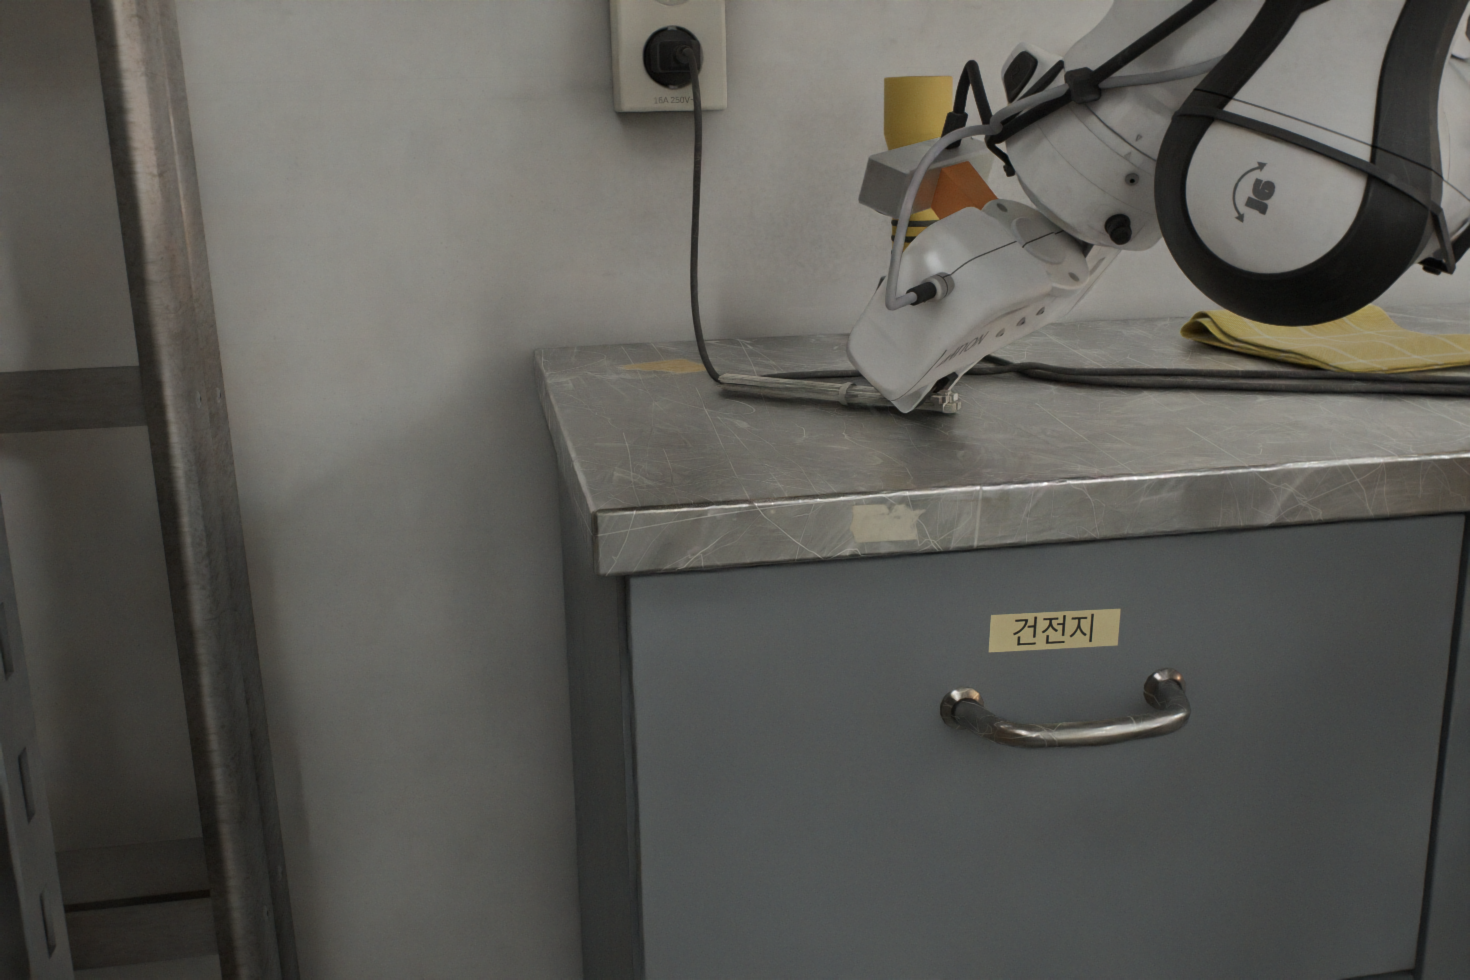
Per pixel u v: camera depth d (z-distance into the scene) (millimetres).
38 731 1029
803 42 1008
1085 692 676
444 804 1098
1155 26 601
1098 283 1092
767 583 634
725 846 662
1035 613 661
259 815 860
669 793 650
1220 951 727
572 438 734
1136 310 1103
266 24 943
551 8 973
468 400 1027
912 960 695
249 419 1003
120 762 1045
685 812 654
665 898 663
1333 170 496
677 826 655
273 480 1016
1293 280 515
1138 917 713
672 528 608
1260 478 652
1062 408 781
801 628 642
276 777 1069
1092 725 632
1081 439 708
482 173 991
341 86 961
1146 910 713
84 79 932
